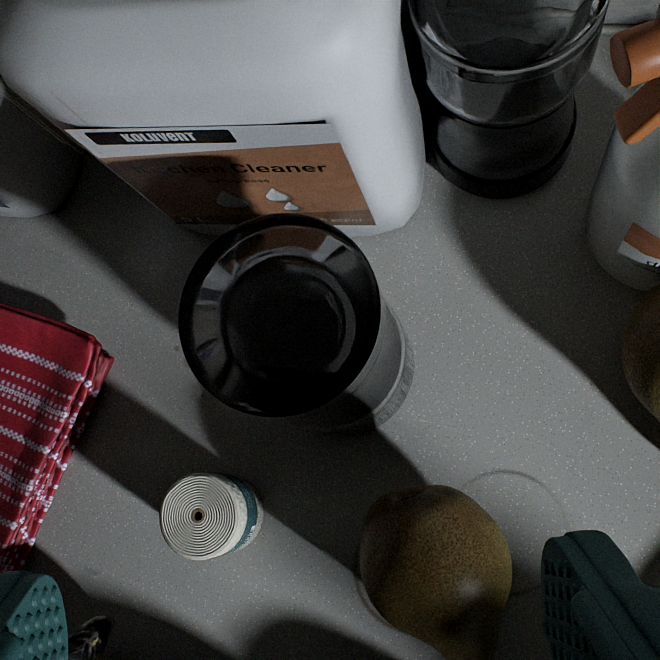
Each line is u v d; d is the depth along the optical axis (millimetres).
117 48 306
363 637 454
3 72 329
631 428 447
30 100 348
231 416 497
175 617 479
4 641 120
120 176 437
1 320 520
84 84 319
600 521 440
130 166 400
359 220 459
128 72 311
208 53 300
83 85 320
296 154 369
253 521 458
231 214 465
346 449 478
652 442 443
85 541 500
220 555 445
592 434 450
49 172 518
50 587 145
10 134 473
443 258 489
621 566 128
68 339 506
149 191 436
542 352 465
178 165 394
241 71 303
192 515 438
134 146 374
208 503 437
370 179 409
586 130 486
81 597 493
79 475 510
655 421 445
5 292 548
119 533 497
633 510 438
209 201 445
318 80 306
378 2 304
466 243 488
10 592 134
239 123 341
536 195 485
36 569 503
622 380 453
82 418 507
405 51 376
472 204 492
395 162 407
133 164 397
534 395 461
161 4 294
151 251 531
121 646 482
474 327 476
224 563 479
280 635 464
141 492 499
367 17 298
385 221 474
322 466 479
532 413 459
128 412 511
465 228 490
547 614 147
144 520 495
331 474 477
